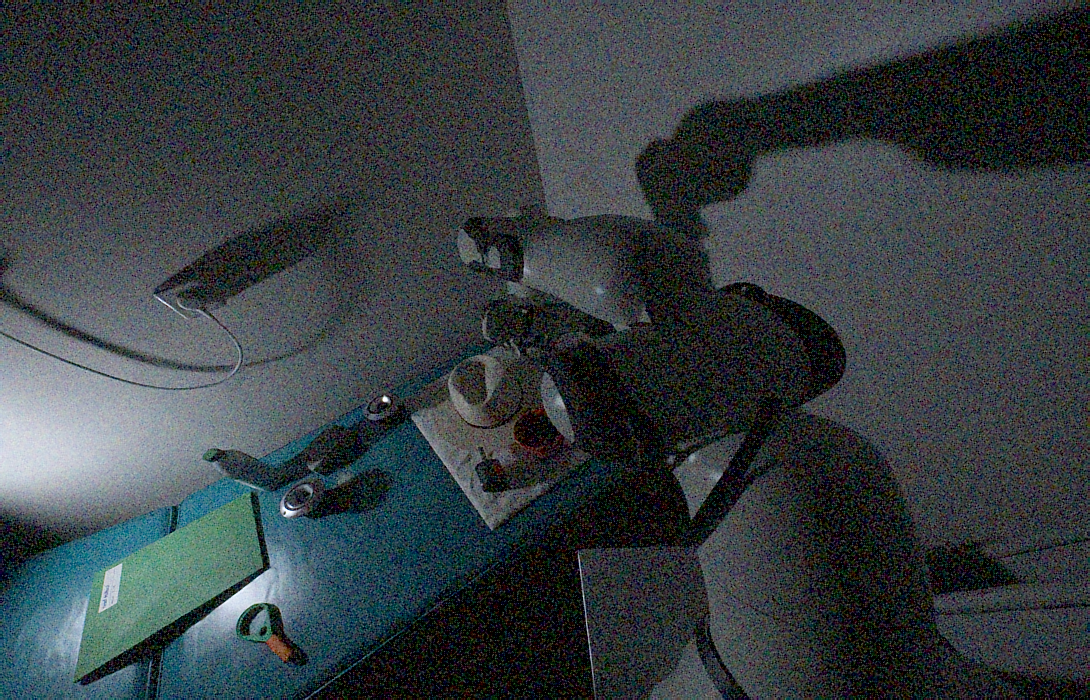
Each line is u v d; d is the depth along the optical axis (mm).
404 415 969
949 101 361
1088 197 333
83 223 593
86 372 715
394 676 1033
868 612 164
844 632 168
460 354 1129
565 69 697
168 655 648
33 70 485
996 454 529
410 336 1071
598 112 700
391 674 1038
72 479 821
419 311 1035
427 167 815
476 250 488
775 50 440
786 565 172
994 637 431
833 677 177
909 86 375
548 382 259
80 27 484
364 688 1027
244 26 556
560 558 1171
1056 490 499
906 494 697
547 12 650
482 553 662
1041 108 323
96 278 640
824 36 400
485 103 797
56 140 529
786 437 183
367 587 660
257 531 796
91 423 773
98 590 734
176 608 685
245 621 661
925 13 340
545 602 1089
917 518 713
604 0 560
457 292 1064
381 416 905
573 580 1116
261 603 667
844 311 571
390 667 1051
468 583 635
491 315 662
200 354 803
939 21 336
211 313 766
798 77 439
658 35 531
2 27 456
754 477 177
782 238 575
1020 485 530
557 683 949
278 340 875
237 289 764
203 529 811
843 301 563
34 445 743
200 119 591
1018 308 415
